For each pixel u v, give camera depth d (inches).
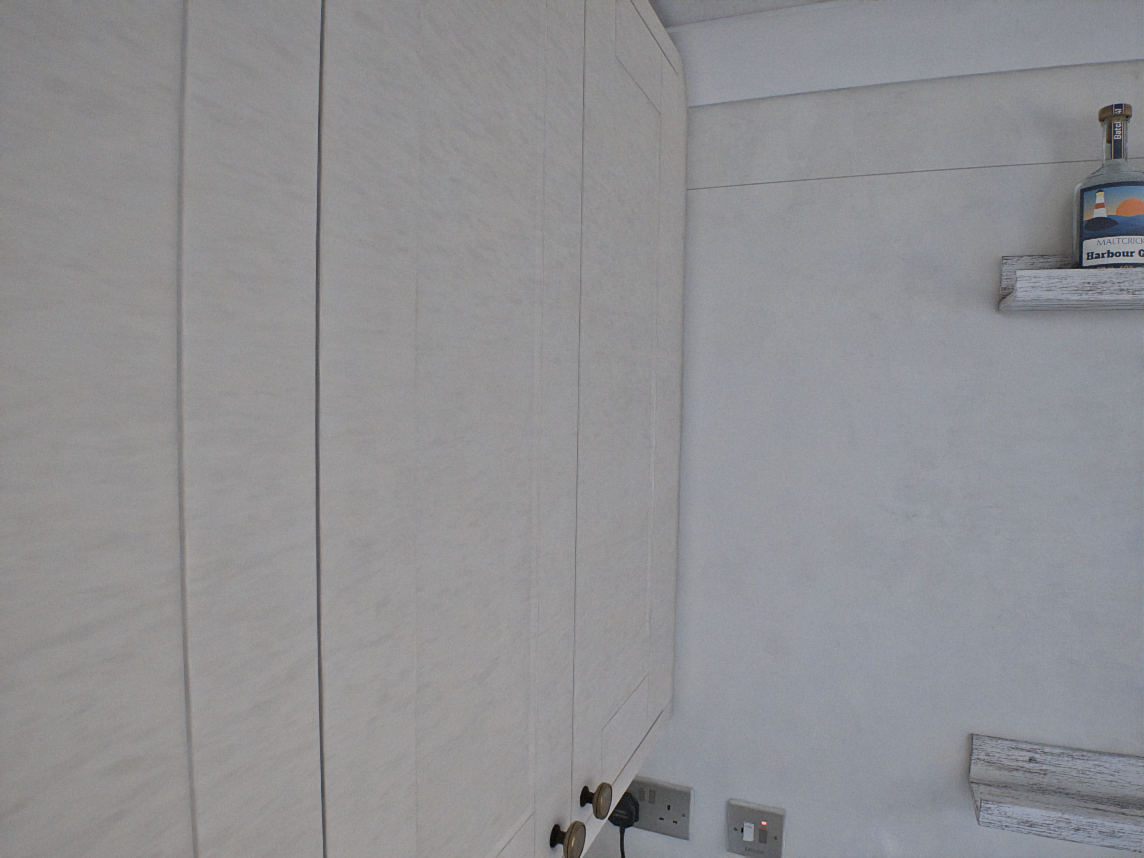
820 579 40.08
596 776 31.09
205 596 12.14
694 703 43.24
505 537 22.76
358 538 15.91
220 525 12.40
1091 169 34.04
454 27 18.89
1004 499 36.27
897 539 38.41
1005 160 35.54
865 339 38.63
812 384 39.82
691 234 42.12
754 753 41.91
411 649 17.92
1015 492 36.06
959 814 37.60
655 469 37.78
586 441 28.49
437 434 18.98
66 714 10.04
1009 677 36.45
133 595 11.04
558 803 27.19
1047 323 35.16
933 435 37.50
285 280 13.60
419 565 18.41
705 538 42.57
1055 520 35.38
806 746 40.71
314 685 14.69
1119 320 33.89
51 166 9.59
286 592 13.91
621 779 34.60
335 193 14.79
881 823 39.22
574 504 27.57
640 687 36.80
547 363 24.83
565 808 27.87
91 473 10.36
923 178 37.11
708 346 42.02
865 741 39.43
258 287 12.99
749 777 42.08
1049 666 35.69
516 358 23.02
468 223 20.00
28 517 9.52
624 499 33.68
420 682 18.61
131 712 11.02
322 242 14.53
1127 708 34.32
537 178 23.90
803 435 40.13
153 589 11.37
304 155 13.89
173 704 11.74
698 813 43.41
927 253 37.22
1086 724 35.08
